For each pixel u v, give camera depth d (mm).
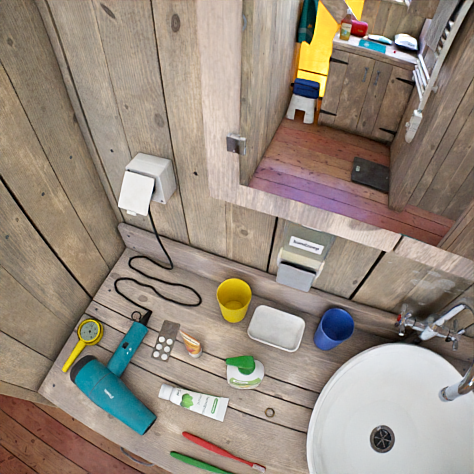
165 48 354
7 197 425
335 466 485
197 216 624
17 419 1157
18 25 337
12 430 1125
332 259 562
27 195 467
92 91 456
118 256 827
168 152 510
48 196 518
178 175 547
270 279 669
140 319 689
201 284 772
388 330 641
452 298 505
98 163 612
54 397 584
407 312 516
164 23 325
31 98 406
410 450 499
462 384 342
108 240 759
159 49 358
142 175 498
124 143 532
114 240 786
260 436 557
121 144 538
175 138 478
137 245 791
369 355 546
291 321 705
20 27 341
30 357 562
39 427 1146
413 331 568
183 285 763
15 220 455
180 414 584
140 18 327
